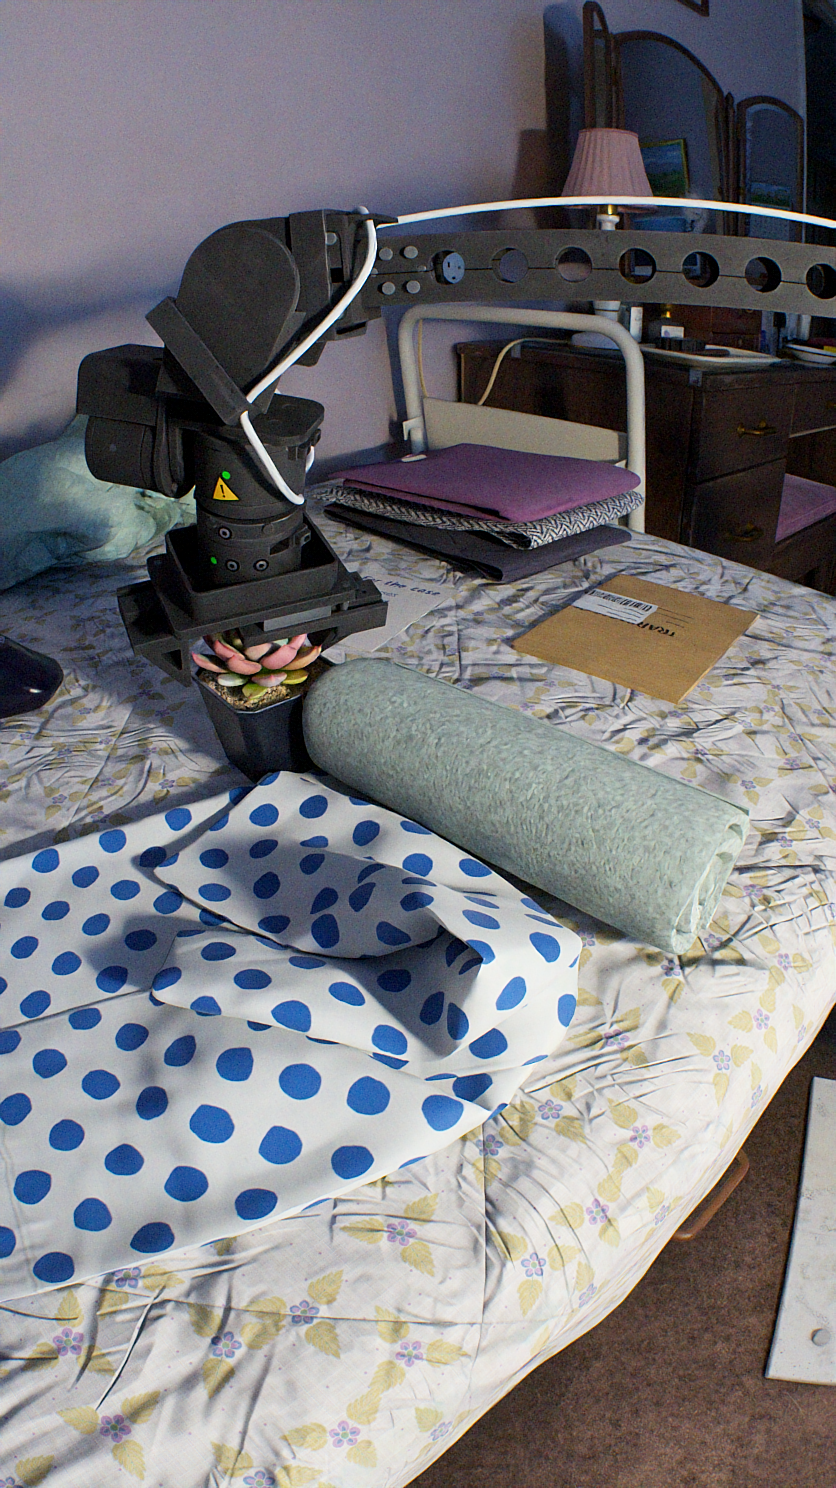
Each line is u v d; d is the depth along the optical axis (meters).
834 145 4.327
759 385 1.046
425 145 1.028
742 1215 0.739
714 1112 0.316
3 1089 0.305
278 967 0.346
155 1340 0.220
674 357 1.005
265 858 0.429
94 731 0.563
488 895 0.371
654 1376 0.593
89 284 0.815
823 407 1.285
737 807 0.379
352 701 0.444
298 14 0.791
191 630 0.419
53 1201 0.261
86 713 0.585
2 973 0.366
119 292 0.846
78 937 0.389
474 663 0.635
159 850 0.449
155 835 0.456
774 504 1.257
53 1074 0.314
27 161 0.689
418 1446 0.211
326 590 0.448
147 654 0.450
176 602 0.431
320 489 1.075
